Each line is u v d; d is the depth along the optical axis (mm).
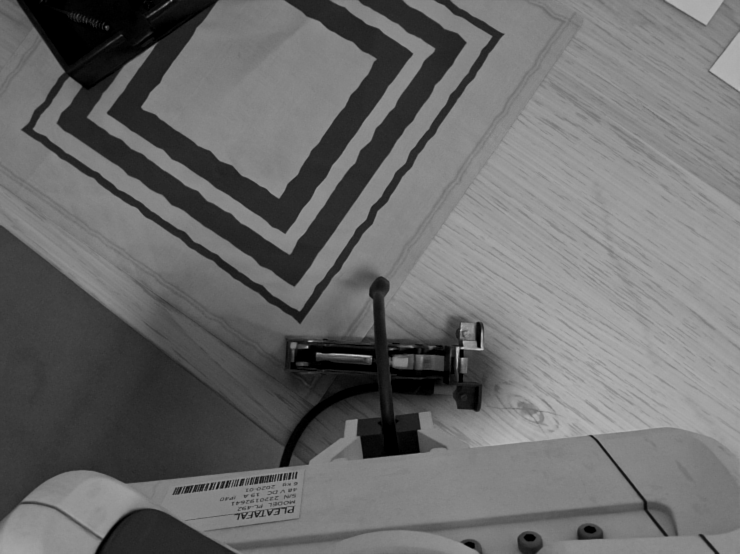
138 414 1254
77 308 1280
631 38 349
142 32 352
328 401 336
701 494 156
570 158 345
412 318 343
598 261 339
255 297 348
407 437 230
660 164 342
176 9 347
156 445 1246
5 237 1301
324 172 352
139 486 197
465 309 341
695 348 333
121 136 360
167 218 355
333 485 184
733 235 336
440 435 221
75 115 363
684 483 163
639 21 349
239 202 353
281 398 343
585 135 346
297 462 1227
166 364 1259
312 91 356
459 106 350
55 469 1254
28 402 1269
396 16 357
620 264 339
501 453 189
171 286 351
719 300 334
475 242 344
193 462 1239
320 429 340
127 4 357
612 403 333
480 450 193
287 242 349
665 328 334
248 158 355
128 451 1249
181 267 352
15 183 362
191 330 349
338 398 335
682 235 338
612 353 335
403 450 231
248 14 362
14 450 1262
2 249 1300
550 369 336
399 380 334
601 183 343
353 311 344
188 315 349
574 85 348
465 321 341
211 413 1245
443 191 347
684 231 338
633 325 335
